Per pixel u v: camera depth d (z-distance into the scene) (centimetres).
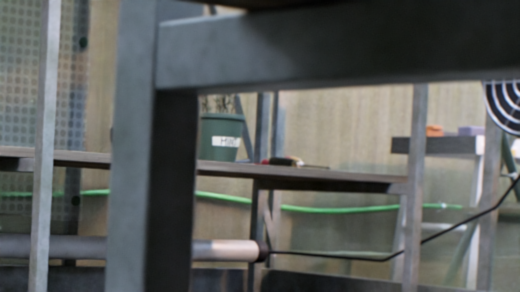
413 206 277.5
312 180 298.0
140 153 47.2
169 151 47.3
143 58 47.2
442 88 417.3
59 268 289.8
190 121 47.8
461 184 424.3
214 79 44.0
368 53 38.4
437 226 373.9
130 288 47.5
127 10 48.1
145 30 47.2
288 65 41.2
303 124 383.6
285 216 380.6
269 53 41.9
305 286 315.4
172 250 47.6
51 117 224.2
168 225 47.4
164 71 46.2
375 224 402.4
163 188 47.2
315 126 385.7
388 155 403.6
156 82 46.6
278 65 41.5
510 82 233.4
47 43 223.2
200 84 44.7
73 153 235.0
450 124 419.5
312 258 387.1
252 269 317.7
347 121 394.1
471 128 366.8
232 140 265.4
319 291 311.6
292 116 380.2
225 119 264.0
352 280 303.1
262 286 324.3
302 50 40.7
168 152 47.3
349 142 394.8
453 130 420.2
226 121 264.1
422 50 36.8
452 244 423.7
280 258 379.8
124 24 48.2
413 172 277.7
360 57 38.7
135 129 47.5
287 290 320.4
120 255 48.1
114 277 48.3
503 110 235.5
